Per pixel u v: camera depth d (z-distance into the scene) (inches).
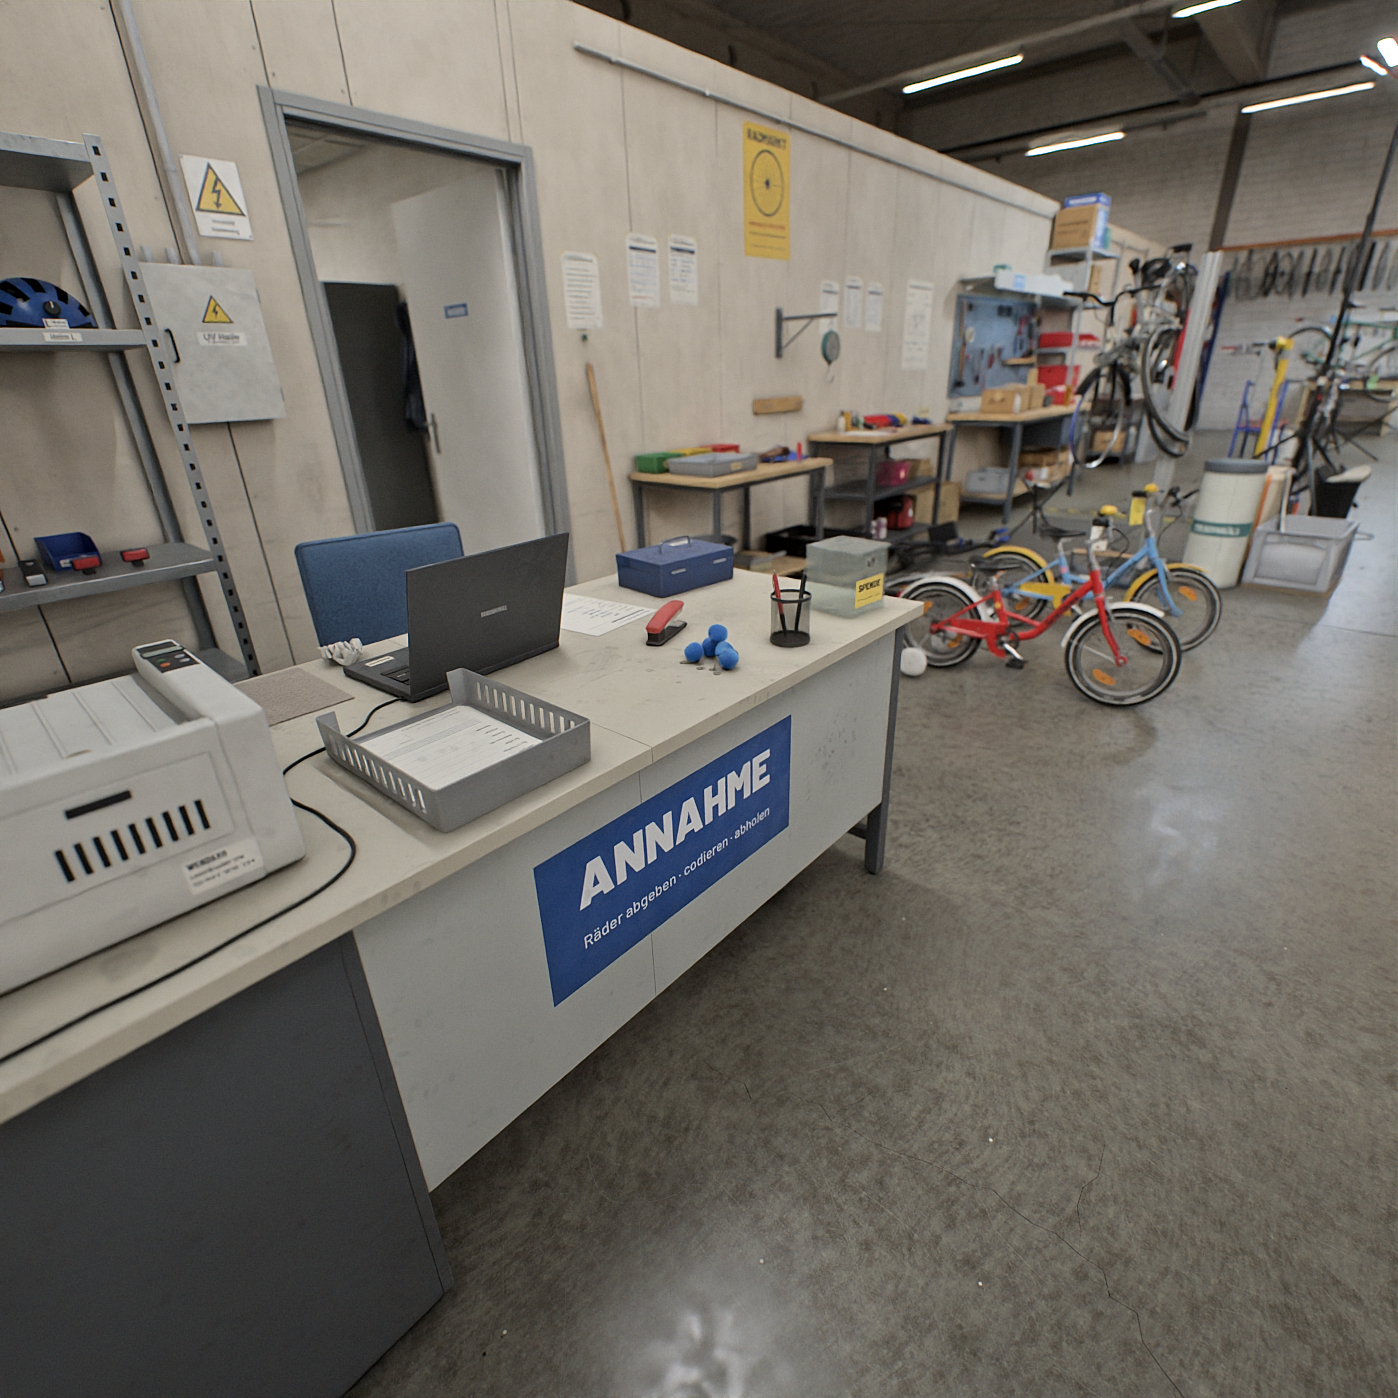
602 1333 41.64
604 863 43.90
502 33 106.52
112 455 85.30
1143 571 183.72
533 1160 50.94
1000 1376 39.35
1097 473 343.39
